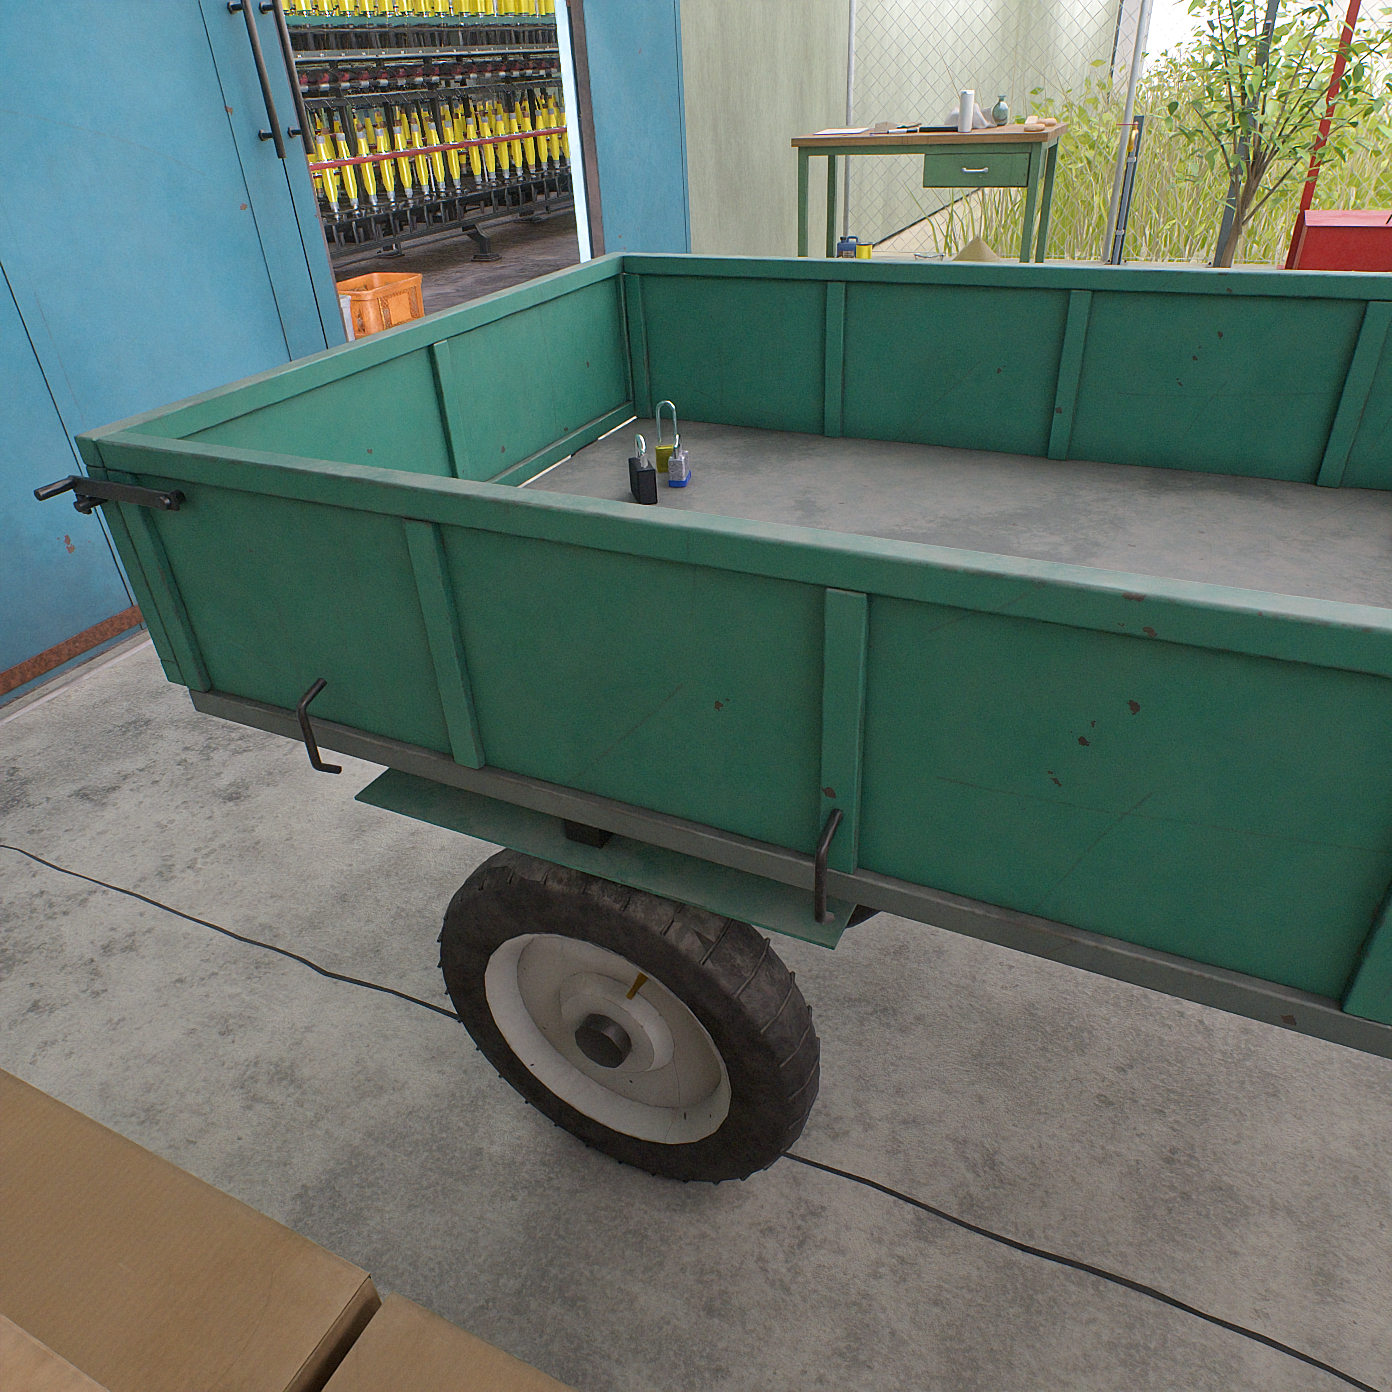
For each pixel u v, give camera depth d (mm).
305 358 1202
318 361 1194
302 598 961
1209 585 596
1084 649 636
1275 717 604
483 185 7642
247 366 2582
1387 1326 1059
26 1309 702
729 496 1516
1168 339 1432
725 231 4983
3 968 1597
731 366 1749
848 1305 1104
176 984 1550
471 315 1419
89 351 2214
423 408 1384
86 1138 814
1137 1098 1300
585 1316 1108
